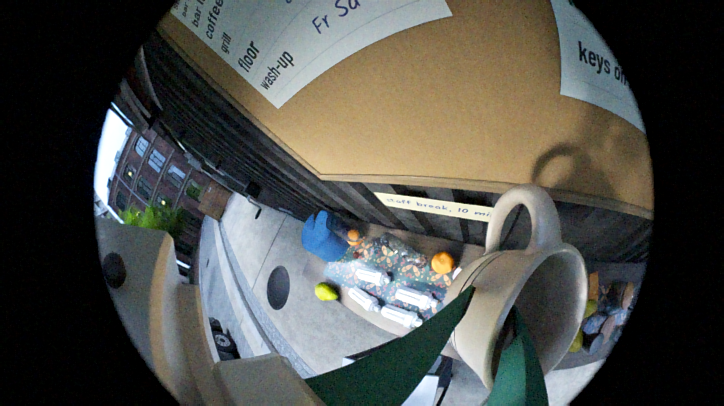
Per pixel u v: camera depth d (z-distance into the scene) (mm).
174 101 269
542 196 59
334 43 88
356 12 62
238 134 350
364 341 1247
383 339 1189
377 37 78
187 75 141
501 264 73
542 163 103
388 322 436
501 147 118
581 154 66
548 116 68
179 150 1429
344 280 581
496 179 155
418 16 56
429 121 131
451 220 352
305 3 56
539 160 103
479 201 272
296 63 111
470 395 572
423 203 325
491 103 90
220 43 79
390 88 115
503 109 88
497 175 149
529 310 86
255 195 1025
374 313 471
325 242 573
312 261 706
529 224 255
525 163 116
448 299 101
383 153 200
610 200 57
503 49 52
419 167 198
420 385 382
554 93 52
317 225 615
